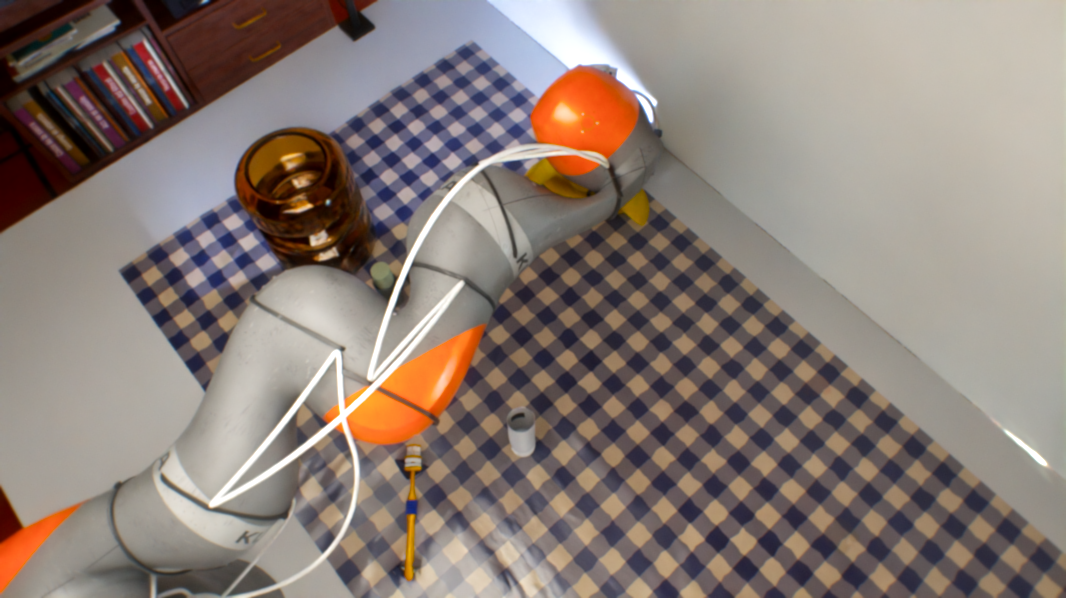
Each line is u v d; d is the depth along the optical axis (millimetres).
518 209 791
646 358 1273
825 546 1133
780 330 1291
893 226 1115
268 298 738
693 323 1300
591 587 1115
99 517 729
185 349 1302
